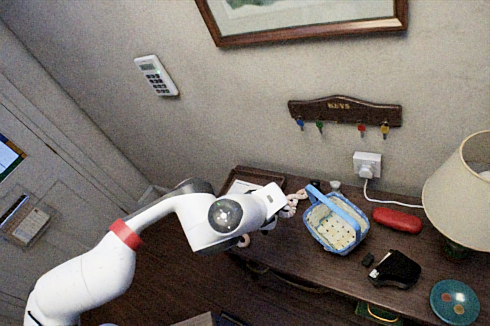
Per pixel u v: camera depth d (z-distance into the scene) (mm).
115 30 1018
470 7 462
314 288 1288
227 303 1684
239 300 1672
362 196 987
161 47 975
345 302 1297
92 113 1833
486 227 473
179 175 1945
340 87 756
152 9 849
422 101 662
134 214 574
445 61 561
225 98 1036
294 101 870
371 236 877
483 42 494
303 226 995
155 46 986
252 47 792
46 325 468
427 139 741
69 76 1547
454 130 676
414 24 537
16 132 1558
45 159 1718
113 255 516
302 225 999
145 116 1474
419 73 612
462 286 667
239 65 872
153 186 2467
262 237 1026
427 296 701
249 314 1591
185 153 1601
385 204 933
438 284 690
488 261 694
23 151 1609
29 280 1708
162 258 2100
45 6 1104
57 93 1724
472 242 505
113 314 1901
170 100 1229
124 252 529
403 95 677
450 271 718
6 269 1589
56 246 1836
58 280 474
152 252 2174
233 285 1754
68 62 1414
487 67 524
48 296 460
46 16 1162
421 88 638
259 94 934
